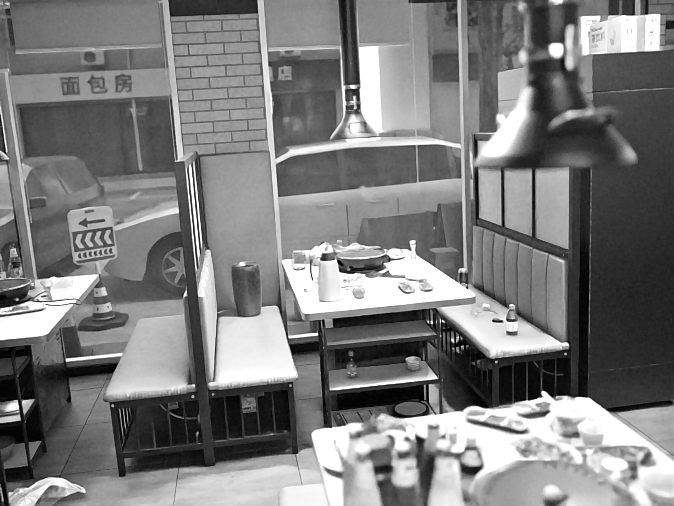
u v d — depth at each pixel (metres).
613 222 3.536
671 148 3.513
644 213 3.555
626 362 3.697
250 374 3.420
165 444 3.468
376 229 6.366
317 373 4.612
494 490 1.503
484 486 1.524
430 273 4.081
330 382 3.610
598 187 3.488
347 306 3.464
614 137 1.235
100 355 4.933
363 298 3.601
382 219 6.373
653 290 3.644
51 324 3.457
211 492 3.179
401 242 6.485
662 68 3.427
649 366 3.724
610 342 3.660
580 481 1.517
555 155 1.191
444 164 7.255
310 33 4.652
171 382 3.373
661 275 3.636
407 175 7.159
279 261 4.953
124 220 7.050
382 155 7.178
